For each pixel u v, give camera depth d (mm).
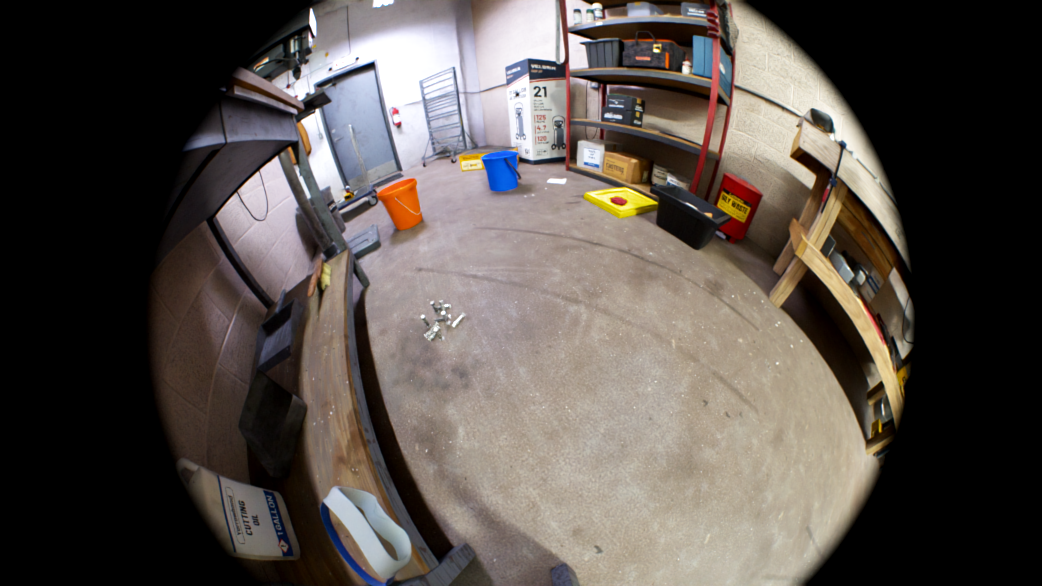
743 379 488
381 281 873
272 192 630
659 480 371
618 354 597
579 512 353
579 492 384
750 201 736
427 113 2057
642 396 513
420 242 1050
